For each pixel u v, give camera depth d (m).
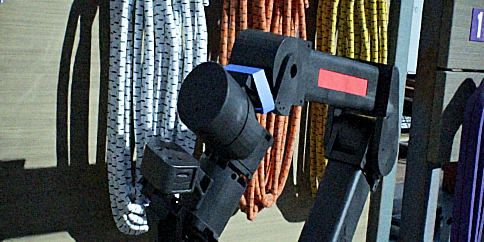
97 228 1.186
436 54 1.614
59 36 1.105
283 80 0.918
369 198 1.589
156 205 0.933
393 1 1.556
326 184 1.119
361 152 1.110
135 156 1.213
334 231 1.084
